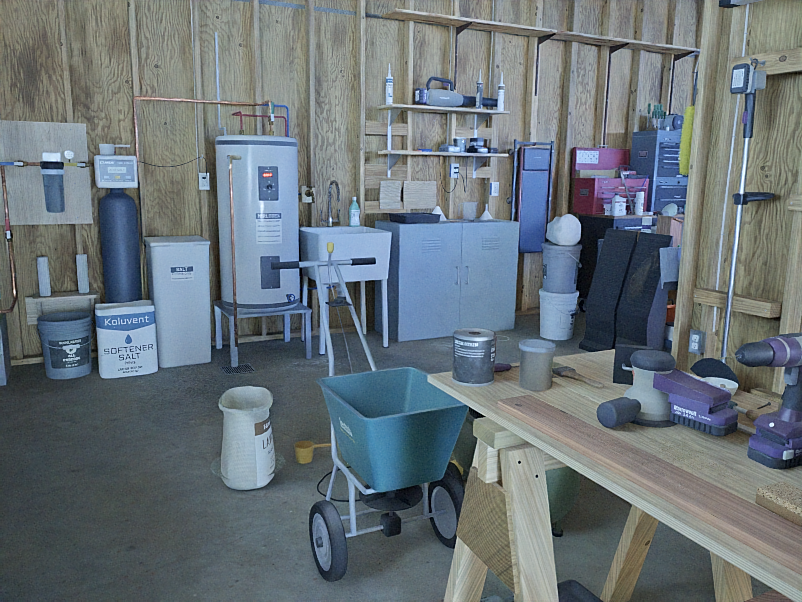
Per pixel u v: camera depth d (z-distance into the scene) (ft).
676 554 7.634
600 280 16.098
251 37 15.599
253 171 14.010
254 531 7.976
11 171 13.681
